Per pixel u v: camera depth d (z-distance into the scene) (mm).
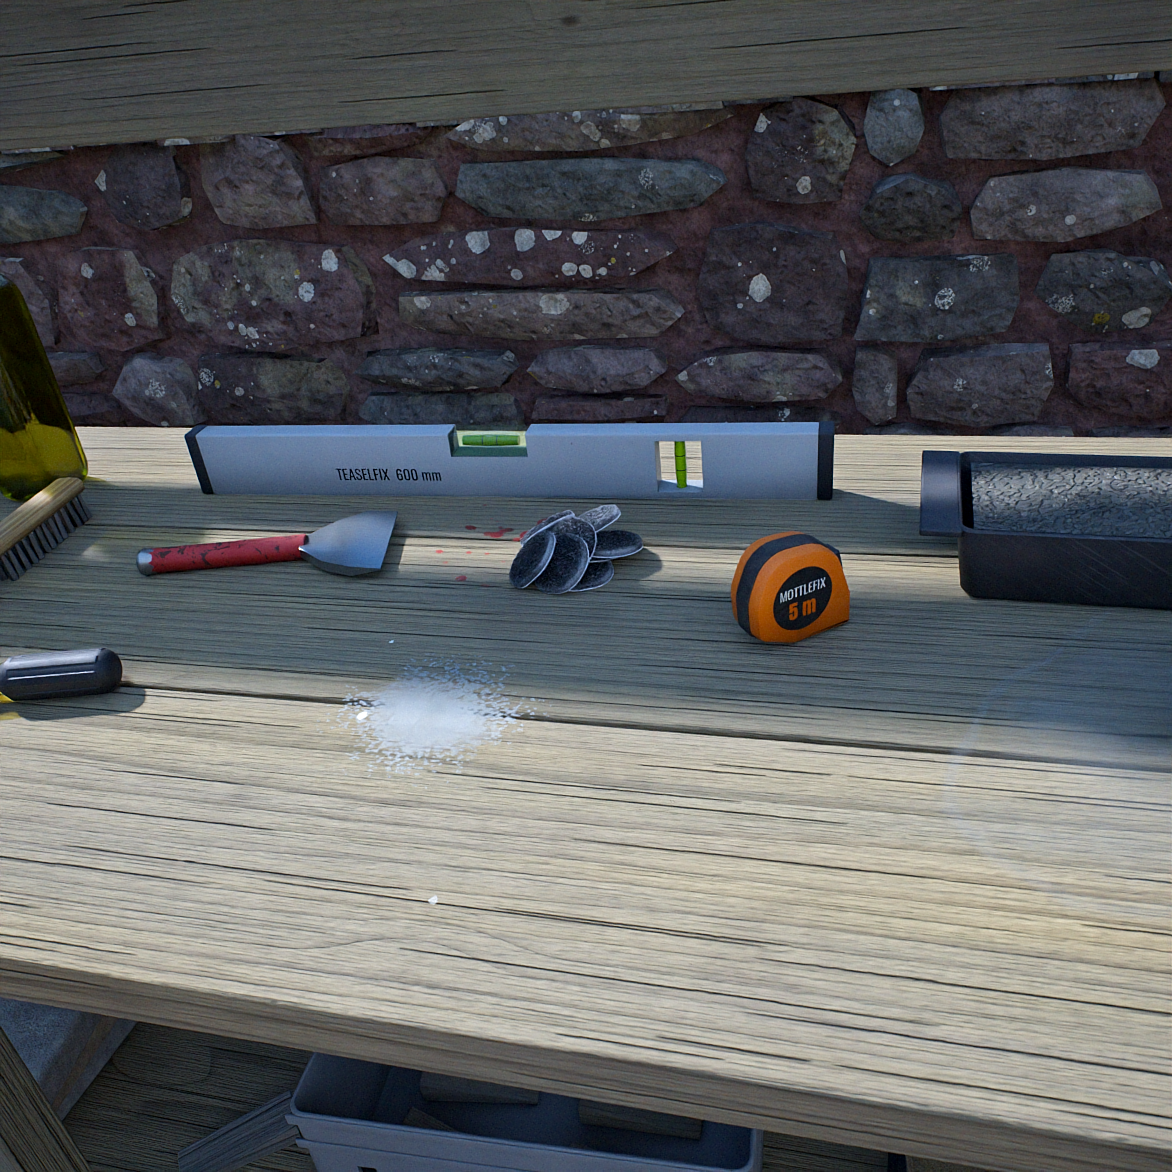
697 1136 1001
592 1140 1013
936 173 1260
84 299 1614
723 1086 445
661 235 1371
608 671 695
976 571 710
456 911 530
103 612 824
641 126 1291
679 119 1279
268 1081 1111
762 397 1435
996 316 1314
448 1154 871
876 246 1321
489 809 592
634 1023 466
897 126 1215
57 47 940
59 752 674
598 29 828
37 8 925
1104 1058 431
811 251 1324
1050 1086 423
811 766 598
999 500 733
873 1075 434
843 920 503
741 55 814
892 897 513
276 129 933
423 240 1453
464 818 588
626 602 766
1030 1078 427
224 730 678
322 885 554
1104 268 1252
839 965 482
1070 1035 442
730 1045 452
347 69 890
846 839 548
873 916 504
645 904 523
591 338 1470
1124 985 459
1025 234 1257
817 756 605
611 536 823
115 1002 529
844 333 1390
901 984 470
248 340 1568
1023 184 1231
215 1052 1148
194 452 976
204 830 599
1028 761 592
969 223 1281
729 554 812
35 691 712
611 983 485
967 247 1297
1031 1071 429
